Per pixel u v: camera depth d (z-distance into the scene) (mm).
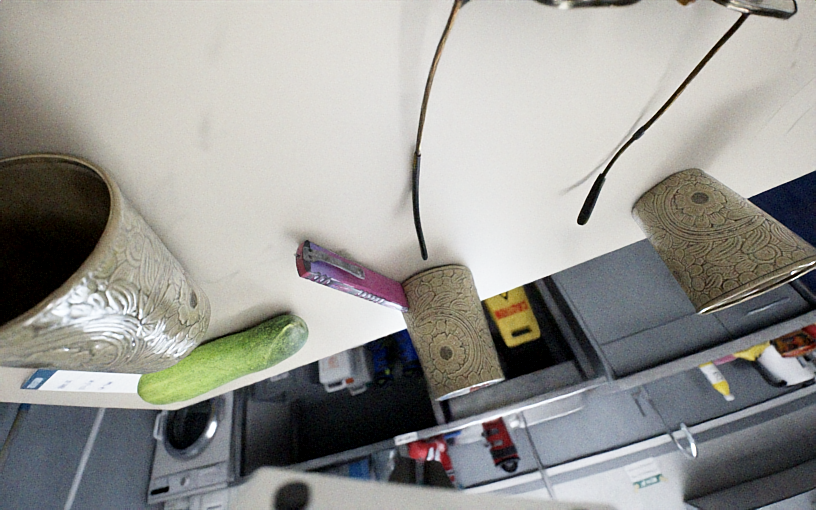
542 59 122
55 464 1311
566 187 201
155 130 110
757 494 1083
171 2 82
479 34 109
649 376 1080
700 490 1267
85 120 101
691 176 211
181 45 91
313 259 177
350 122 127
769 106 177
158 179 127
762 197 1224
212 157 125
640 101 152
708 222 192
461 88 125
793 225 1132
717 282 183
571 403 1586
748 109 175
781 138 211
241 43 94
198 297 159
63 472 1326
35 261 125
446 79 120
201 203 143
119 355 118
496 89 129
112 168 118
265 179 141
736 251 177
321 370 1662
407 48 107
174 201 138
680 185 211
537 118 147
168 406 418
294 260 199
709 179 206
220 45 93
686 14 117
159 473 1638
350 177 152
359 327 327
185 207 143
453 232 215
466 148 153
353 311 289
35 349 86
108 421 1580
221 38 92
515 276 311
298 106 116
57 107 95
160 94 101
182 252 168
